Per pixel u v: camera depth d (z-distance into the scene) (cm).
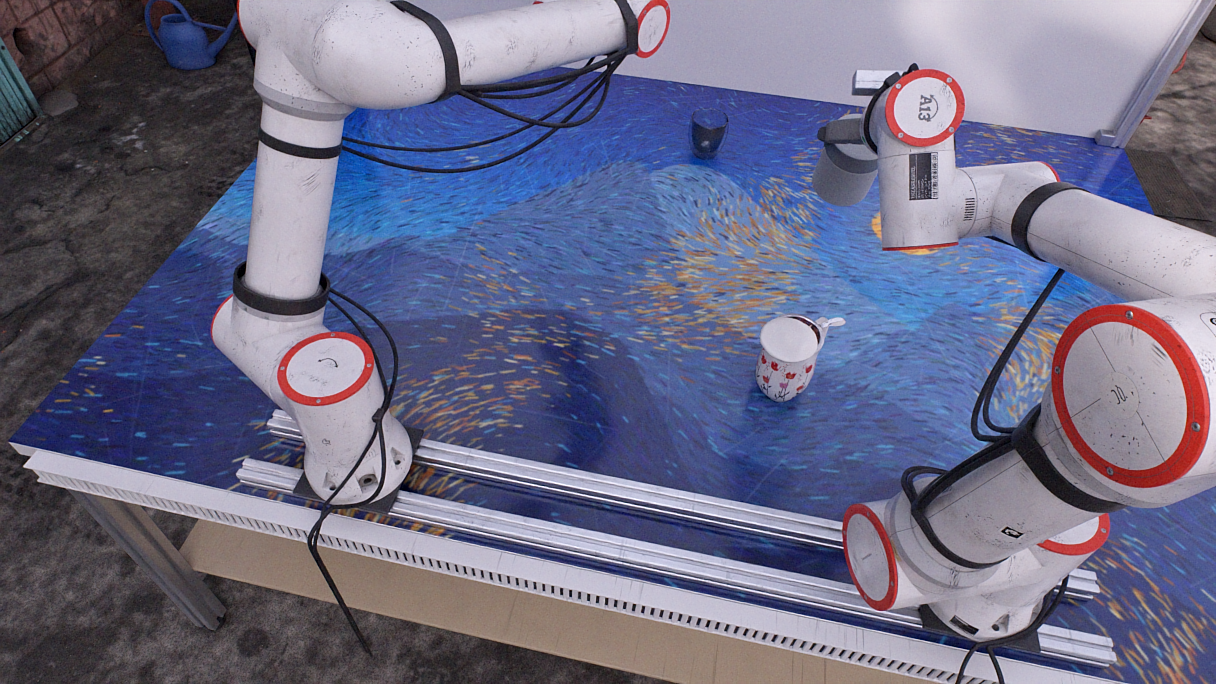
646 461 114.0
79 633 169.7
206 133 303.3
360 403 92.6
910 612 96.1
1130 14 156.1
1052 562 80.2
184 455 112.7
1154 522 108.9
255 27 81.6
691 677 143.9
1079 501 56.0
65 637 169.0
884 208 83.6
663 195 157.9
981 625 91.3
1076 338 50.6
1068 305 138.7
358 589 154.0
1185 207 284.7
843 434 118.1
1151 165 302.8
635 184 160.3
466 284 138.7
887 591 80.3
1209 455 42.9
